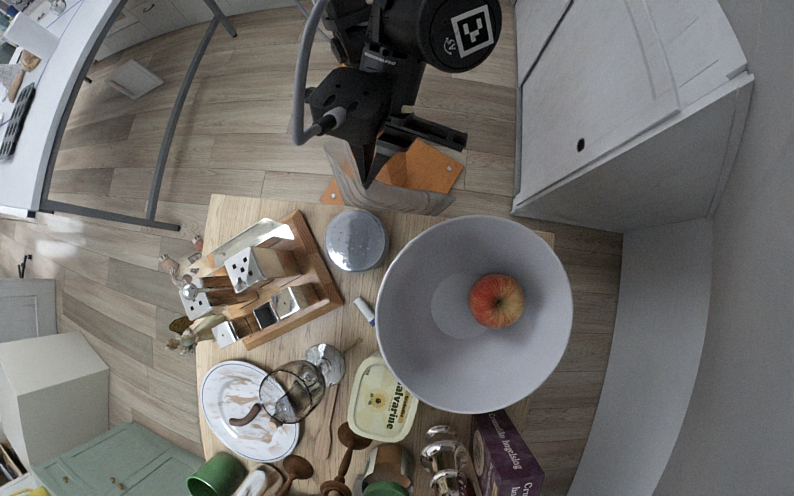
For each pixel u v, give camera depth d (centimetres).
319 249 41.9
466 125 121.0
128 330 113.3
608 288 115.8
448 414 40.0
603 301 115.4
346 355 40.7
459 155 119.9
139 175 119.8
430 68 123.2
